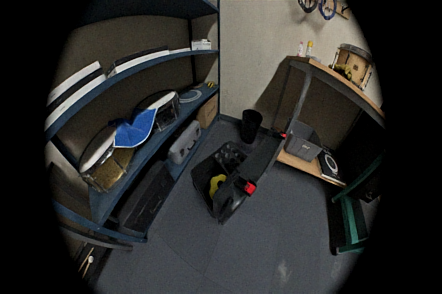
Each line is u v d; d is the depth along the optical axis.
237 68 1.004
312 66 0.301
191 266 0.458
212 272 0.437
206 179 0.892
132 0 0.216
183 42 0.923
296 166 0.704
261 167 0.348
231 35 0.815
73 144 0.230
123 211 0.381
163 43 0.707
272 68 0.818
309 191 0.708
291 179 0.830
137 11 0.329
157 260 0.449
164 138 0.572
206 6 0.548
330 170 0.563
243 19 0.668
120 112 0.546
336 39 0.293
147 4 0.315
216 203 0.311
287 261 0.405
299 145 0.689
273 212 0.664
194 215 0.693
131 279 0.304
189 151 0.986
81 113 0.262
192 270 0.441
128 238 0.361
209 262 0.480
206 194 0.800
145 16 0.439
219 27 0.772
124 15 0.288
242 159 0.857
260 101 1.090
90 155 0.255
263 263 0.441
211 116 1.281
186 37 0.931
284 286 0.301
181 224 0.642
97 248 0.228
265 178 0.874
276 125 1.140
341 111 0.540
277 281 0.338
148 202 0.515
